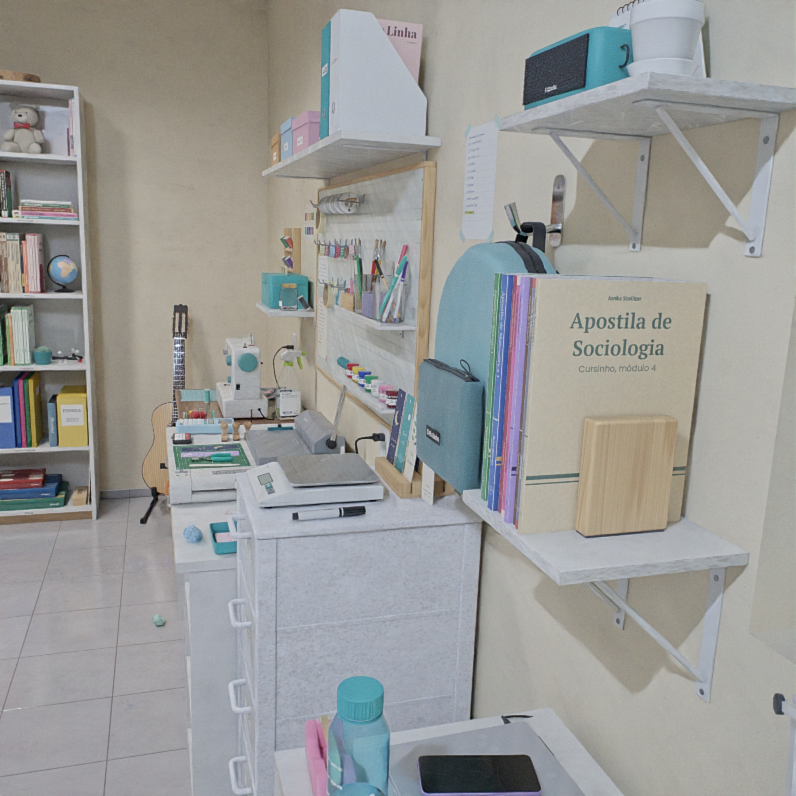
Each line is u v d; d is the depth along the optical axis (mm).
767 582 813
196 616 1701
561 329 801
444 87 1626
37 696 2426
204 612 1705
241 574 1661
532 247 1139
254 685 1449
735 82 696
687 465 907
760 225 785
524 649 1329
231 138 4040
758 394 798
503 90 1355
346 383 2093
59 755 2159
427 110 1729
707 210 864
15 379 3726
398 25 1656
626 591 1028
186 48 3891
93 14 3740
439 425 1169
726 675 853
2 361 3649
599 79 795
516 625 1356
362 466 1563
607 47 788
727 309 838
